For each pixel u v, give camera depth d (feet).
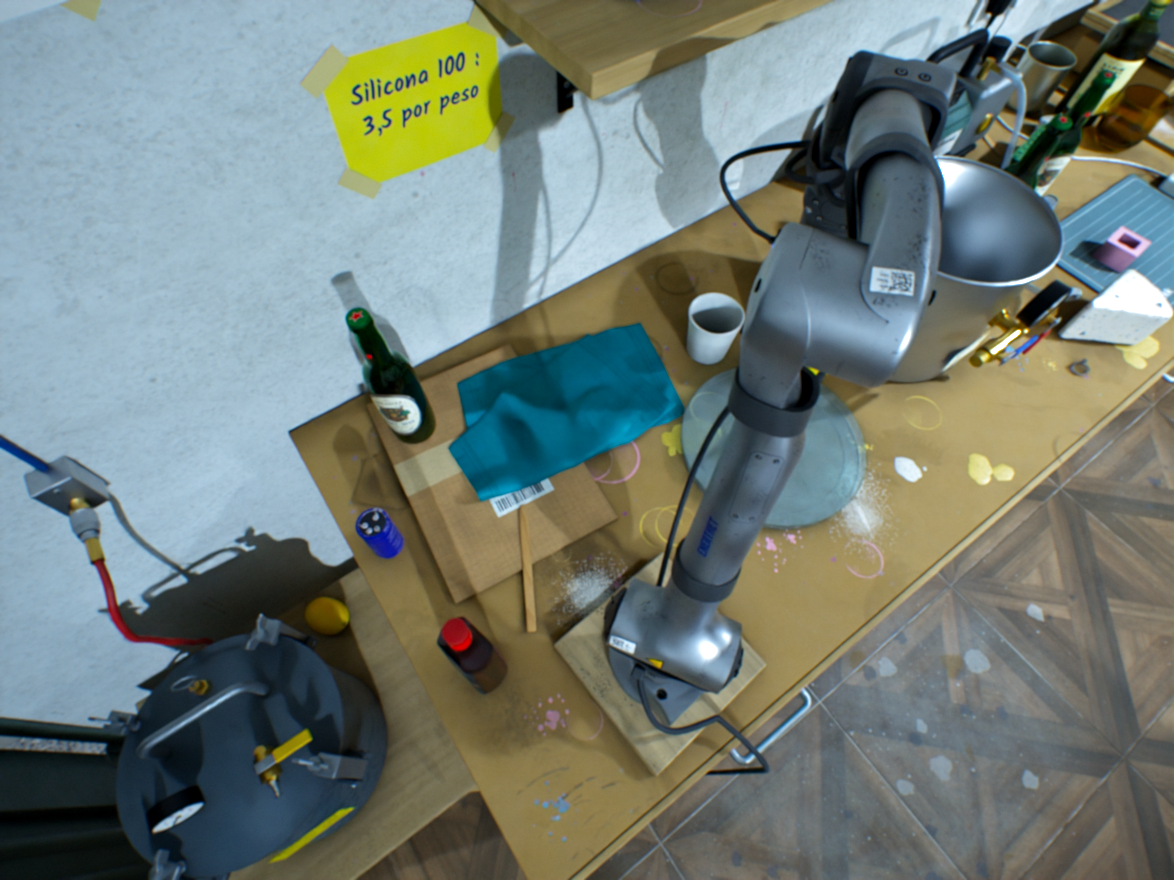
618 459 2.542
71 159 1.472
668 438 2.591
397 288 2.380
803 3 1.653
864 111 1.191
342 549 3.610
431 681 2.109
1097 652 4.897
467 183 2.212
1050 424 2.650
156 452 2.270
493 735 2.028
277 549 3.208
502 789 1.952
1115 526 5.432
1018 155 3.296
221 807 2.259
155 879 2.066
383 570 2.300
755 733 4.580
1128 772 4.479
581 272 3.009
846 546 2.366
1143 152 3.579
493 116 2.070
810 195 1.629
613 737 2.029
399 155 1.969
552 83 2.115
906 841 4.255
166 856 2.108
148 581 2.781
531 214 2.516
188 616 3.174
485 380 2.703
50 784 3.103
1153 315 2.687
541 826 1.904
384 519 2.170
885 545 2.370
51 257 1.599
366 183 1.971
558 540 2.349
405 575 2.291
